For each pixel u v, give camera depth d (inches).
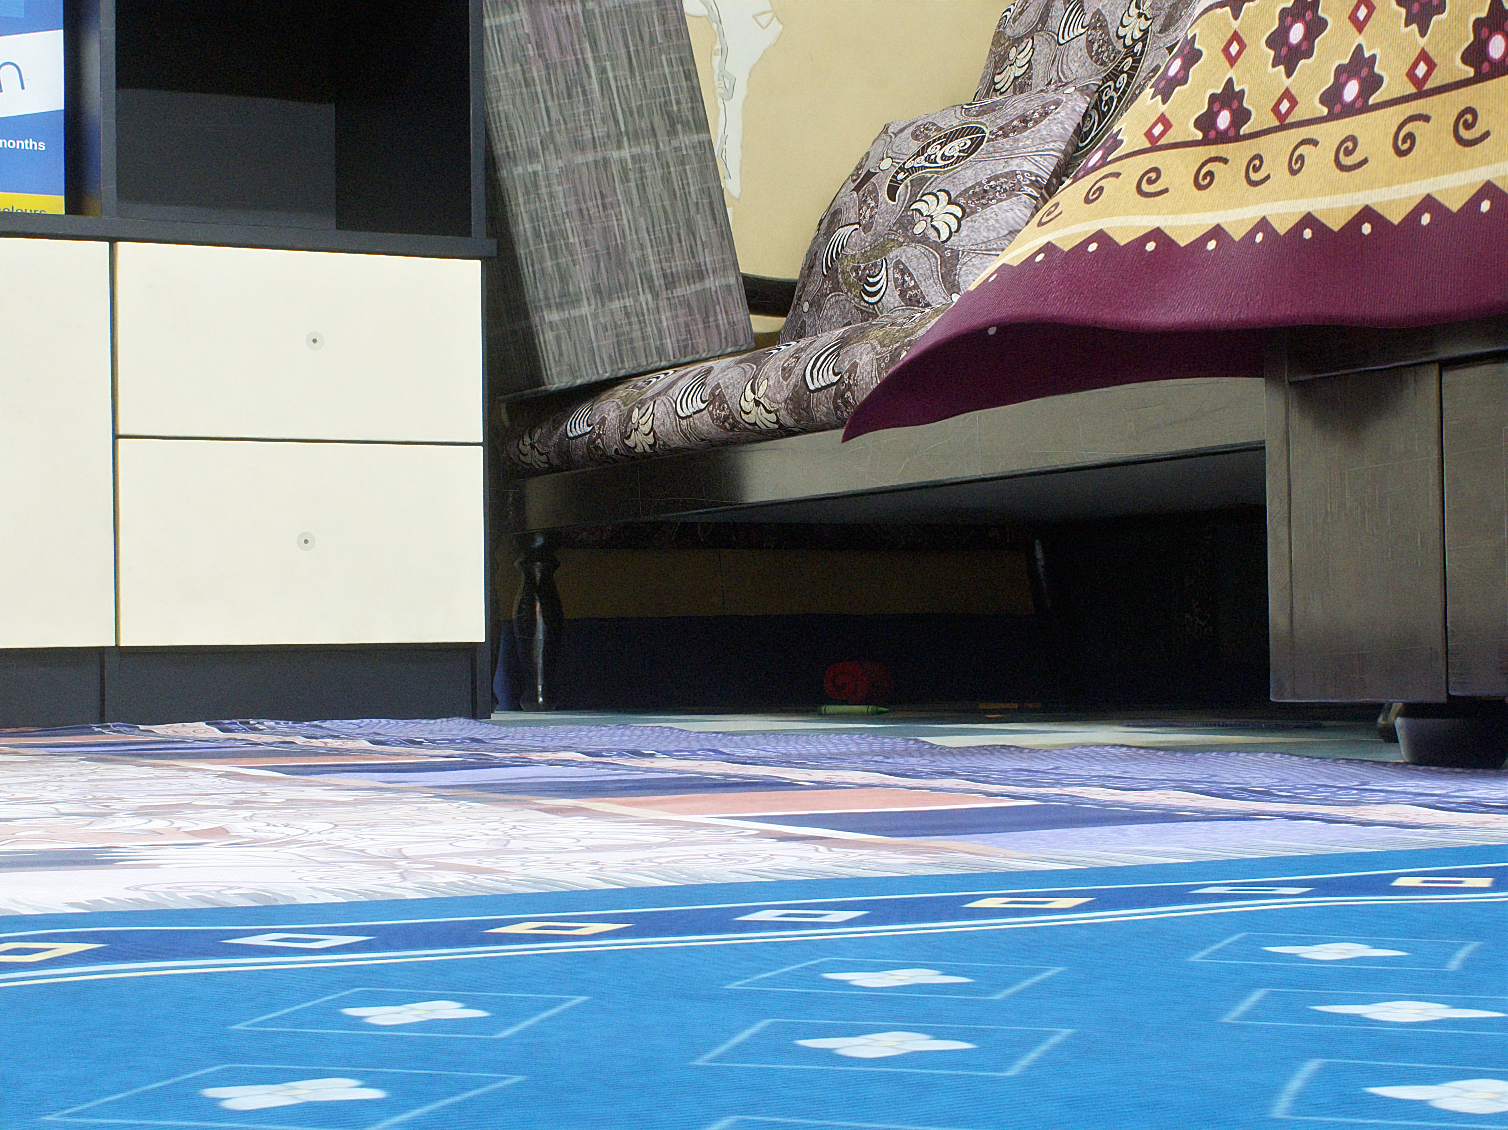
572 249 121.74
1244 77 54.67
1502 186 48.04
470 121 117.41
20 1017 17.27
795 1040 15.75
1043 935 21.43
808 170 144.85
